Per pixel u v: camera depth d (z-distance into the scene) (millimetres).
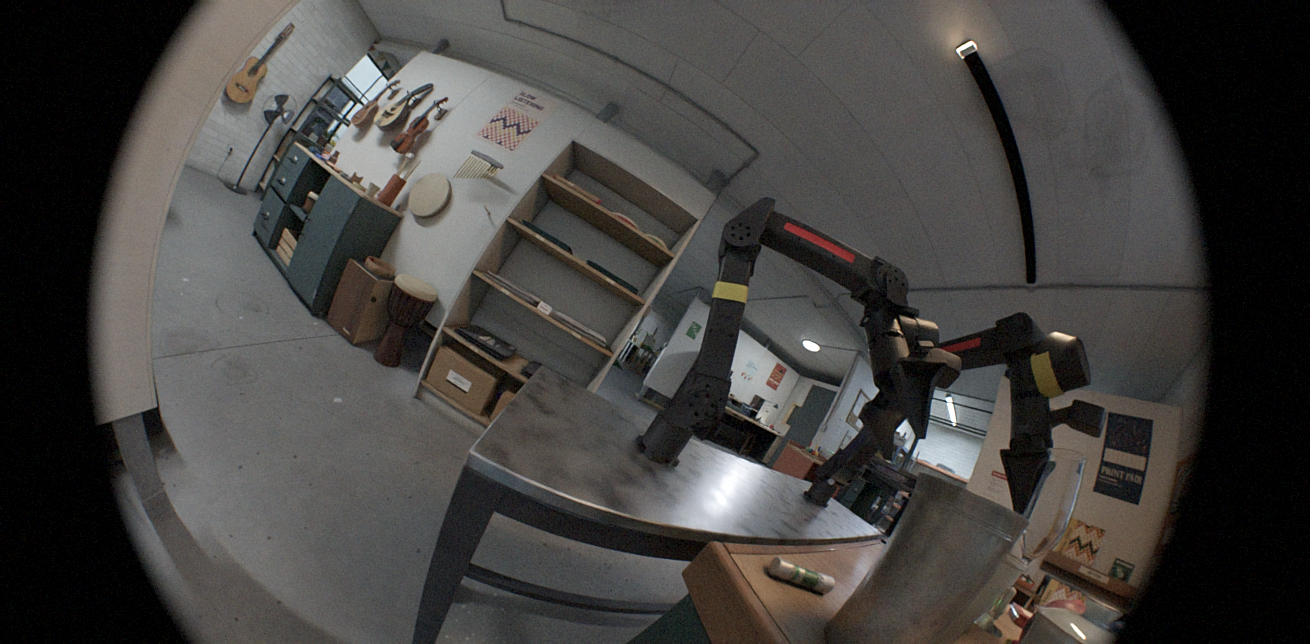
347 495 359
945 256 959
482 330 1323
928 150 600
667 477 274
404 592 262
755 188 1687
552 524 155
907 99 488
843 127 838
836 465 435
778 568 101
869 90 579
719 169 1709
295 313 606
